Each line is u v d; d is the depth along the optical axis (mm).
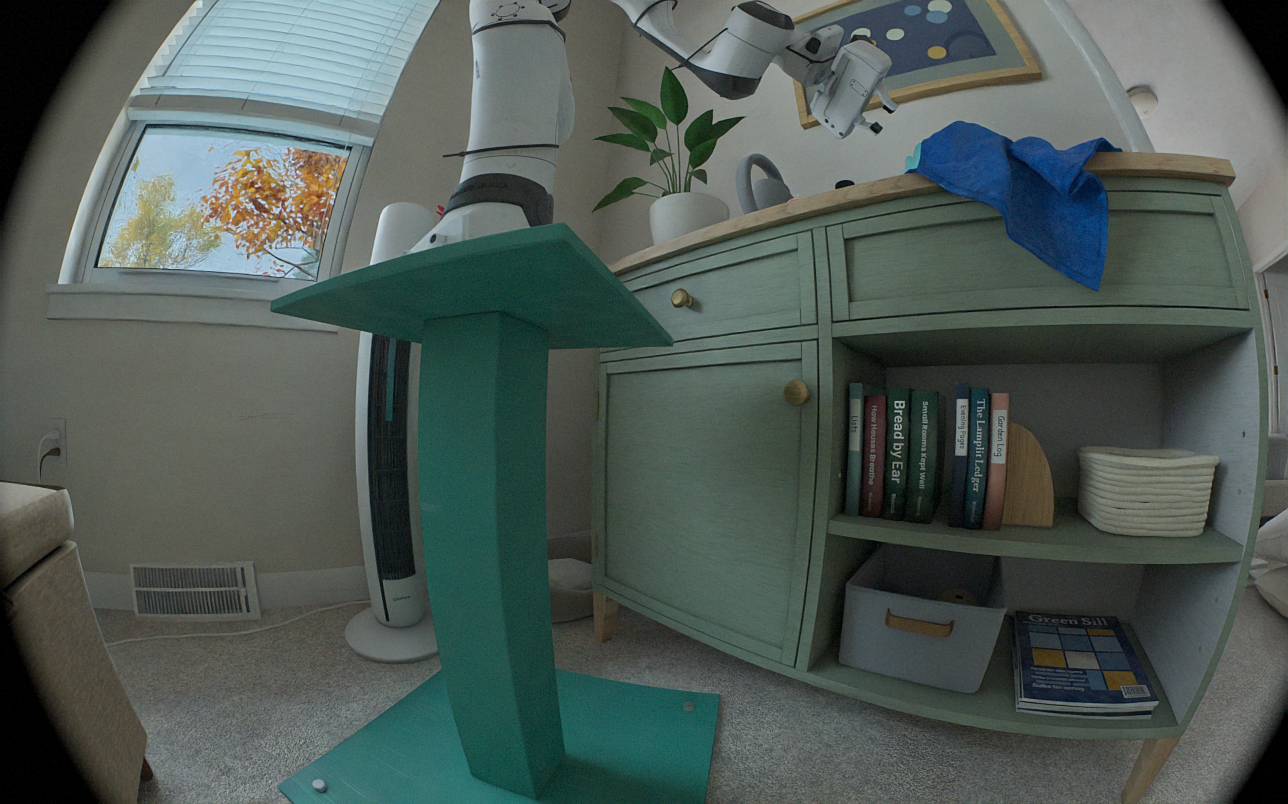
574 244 208
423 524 350
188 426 479
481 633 337
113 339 293
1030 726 239
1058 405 469
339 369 778
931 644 382
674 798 353
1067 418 457
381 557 652
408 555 675
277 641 490
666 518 655
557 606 803
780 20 401
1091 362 416
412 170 862
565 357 1284
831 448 462
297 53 529
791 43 457
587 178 1317
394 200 840
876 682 410
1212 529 150
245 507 586
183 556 435
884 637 427
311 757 273
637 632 826
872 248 428
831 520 460
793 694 584
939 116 590
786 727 497
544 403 425
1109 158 191
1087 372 429
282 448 669
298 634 544
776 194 594
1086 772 183
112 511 281
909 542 390
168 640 290
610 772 397
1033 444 345
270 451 645
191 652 311
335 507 764
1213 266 123
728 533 569
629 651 744
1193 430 224
